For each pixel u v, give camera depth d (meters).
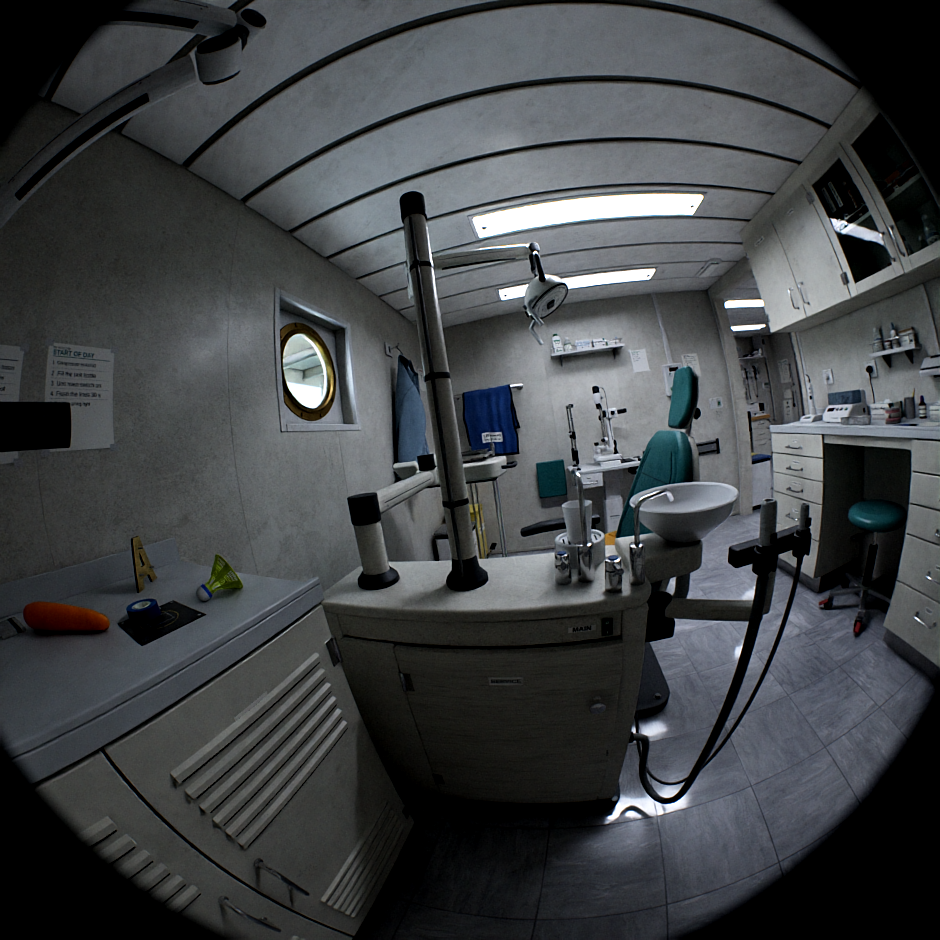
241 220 0.894
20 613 0.158
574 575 0.585
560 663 0.477
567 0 0.254
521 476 2.804
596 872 0.246
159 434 0.624
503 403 2.720
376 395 1.900
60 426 0.220
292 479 1.131
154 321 0.604
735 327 3.413
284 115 0.565
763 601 0.294
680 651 1.028
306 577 1.097
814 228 0.636
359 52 0.416
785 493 1.182
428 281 0.631
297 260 1.247
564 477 2.640
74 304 0.357
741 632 0.945
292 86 0.469
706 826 0.239
